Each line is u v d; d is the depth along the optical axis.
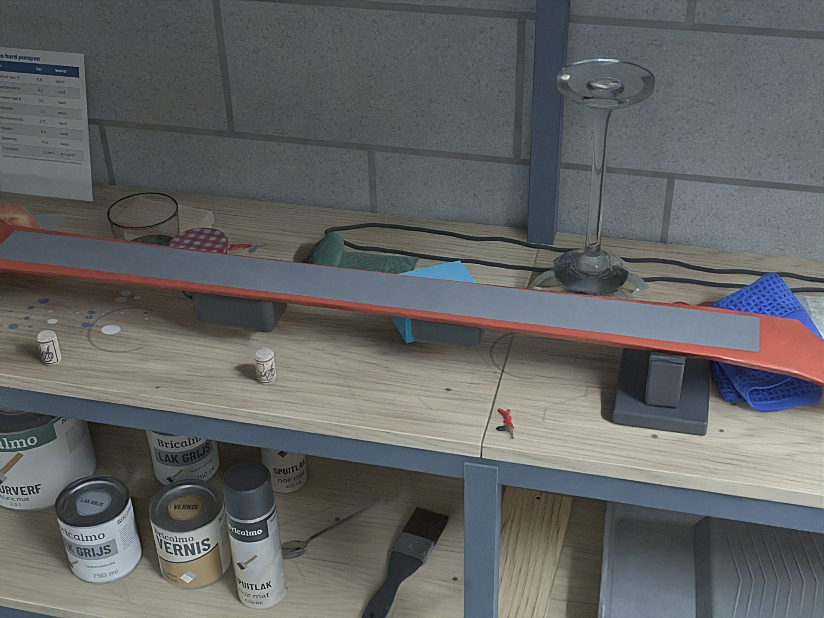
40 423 1.669
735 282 1.468
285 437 1.299
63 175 1.673
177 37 1.552
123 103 1.633
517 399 1.291
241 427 1.307
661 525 1.684
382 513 1.722
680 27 1.381
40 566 1.652
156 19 1.544
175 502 1.599
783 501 1.174
